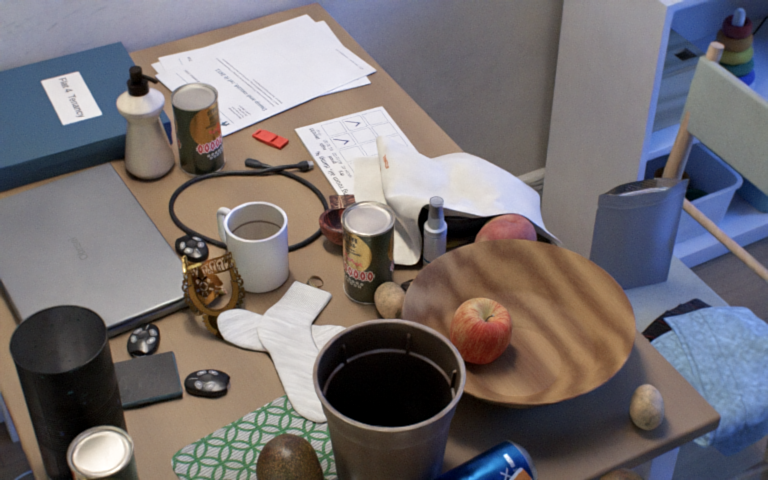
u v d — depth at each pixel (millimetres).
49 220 1708
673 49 2444
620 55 2354
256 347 1547
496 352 1495
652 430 1452
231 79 2003
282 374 1511
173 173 1825
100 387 1303
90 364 1272
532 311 1574
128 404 1474
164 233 1722
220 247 1700
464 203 1692
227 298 1623
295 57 2051
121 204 1734
